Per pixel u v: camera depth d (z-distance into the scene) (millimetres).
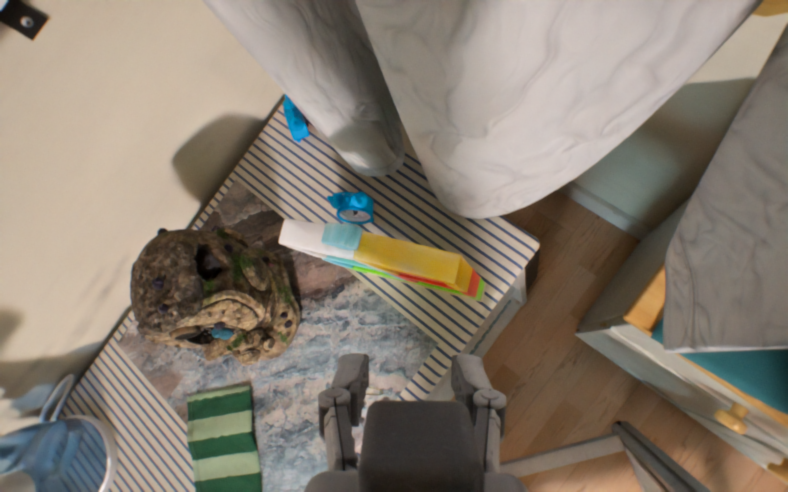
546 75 185
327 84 347
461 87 195
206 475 526
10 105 389
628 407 1175
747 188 219
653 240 924
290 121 532
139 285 404
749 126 199
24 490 477
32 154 424
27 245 471
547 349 1255
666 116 719
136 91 466
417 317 498
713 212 256
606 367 1206
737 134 212
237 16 278
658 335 478
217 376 551
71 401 605
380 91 429
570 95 203
